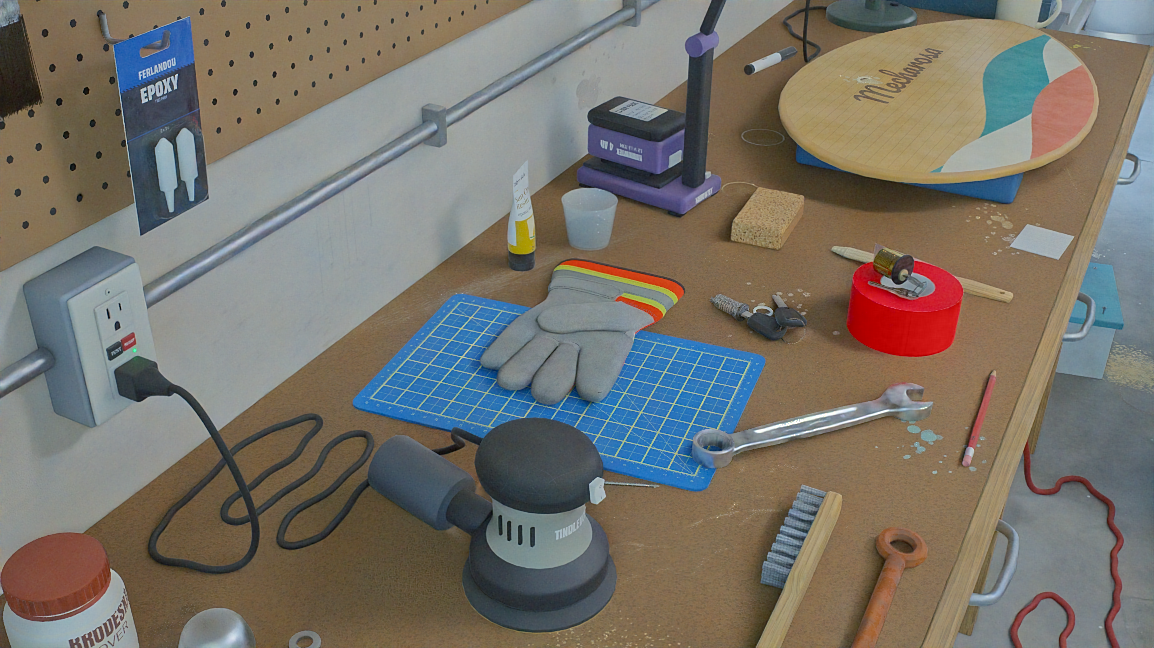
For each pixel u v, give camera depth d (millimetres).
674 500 1074
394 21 1204
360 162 1231
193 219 1058
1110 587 2272
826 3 2384
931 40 1997
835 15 2265
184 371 1097
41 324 917
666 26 1877
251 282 1150
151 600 960
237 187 1098
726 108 1889
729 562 1006
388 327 1320
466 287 1397
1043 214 1579
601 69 1711
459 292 1387
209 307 1106
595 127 1594
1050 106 1745
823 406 1200
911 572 997
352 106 1220
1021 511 2462
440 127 1330
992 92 1791
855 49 1951
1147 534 2402
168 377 1080
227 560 1001
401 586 978
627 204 1589
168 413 1092
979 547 1023
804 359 1273
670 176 1589
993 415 1189
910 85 1811
